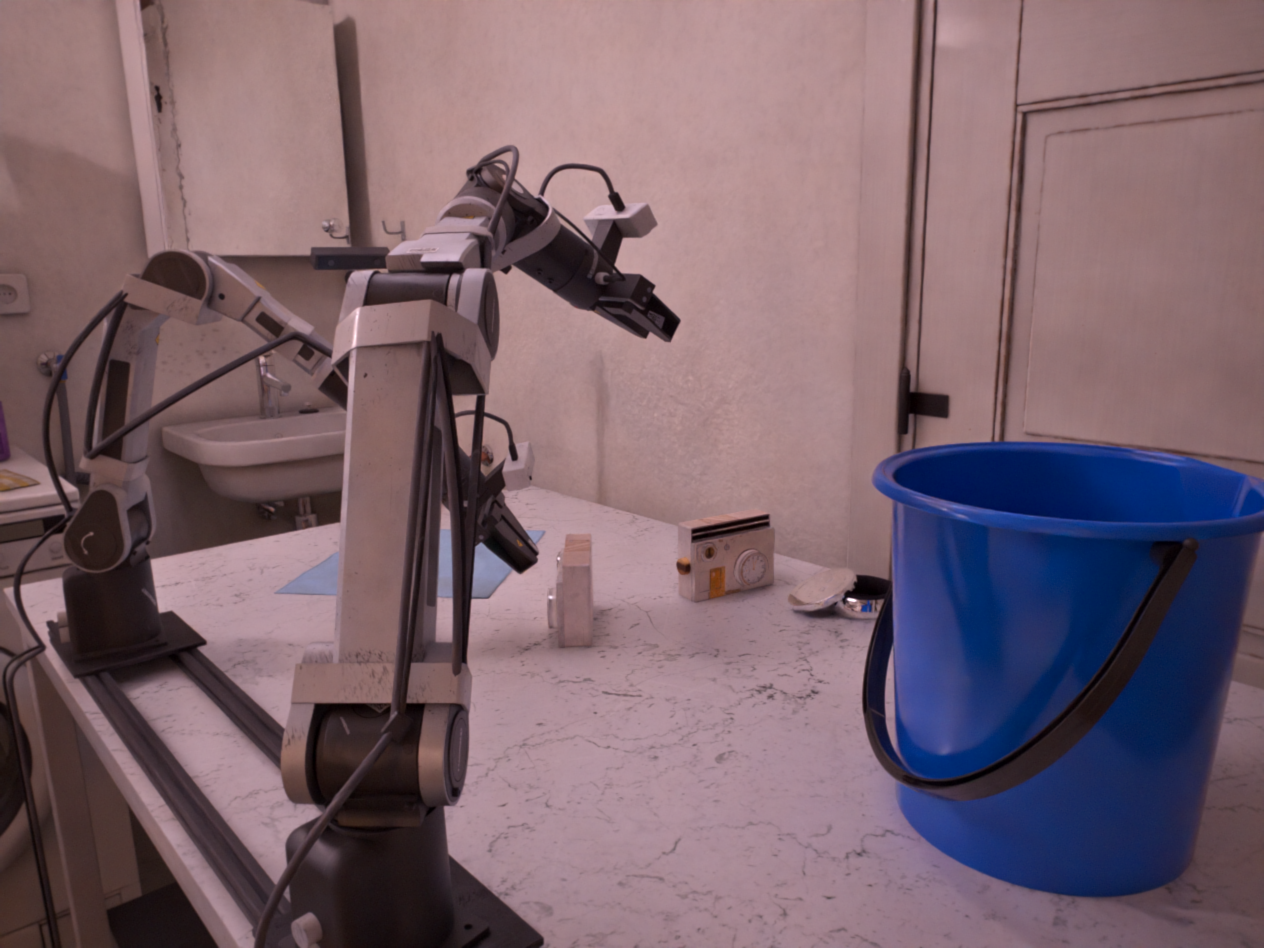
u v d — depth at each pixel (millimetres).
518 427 1958
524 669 999
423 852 530
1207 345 982
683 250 1519
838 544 1381
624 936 597
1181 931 593
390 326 562
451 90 1940
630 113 1559
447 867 555
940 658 643
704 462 1563
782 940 592
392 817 518
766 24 1326
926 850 680
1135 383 1041
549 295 1805
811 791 759
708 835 702
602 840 698
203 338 2206
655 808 738
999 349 1150
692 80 1446
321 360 975
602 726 872
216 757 827
